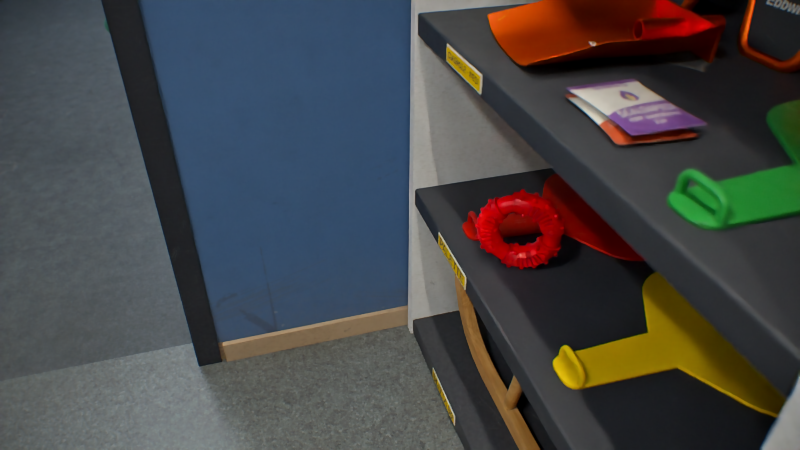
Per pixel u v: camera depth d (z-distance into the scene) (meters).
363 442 1.267
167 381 1.402
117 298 1.635
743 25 0.897
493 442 1.208
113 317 1.575
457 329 1.465
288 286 1.392
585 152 0.653
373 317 1.503
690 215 0.544
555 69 0.852
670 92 0.785
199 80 1.085
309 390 1.379
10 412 1.333
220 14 1.035
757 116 0.725
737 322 0.465
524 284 1.030
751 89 0.792
